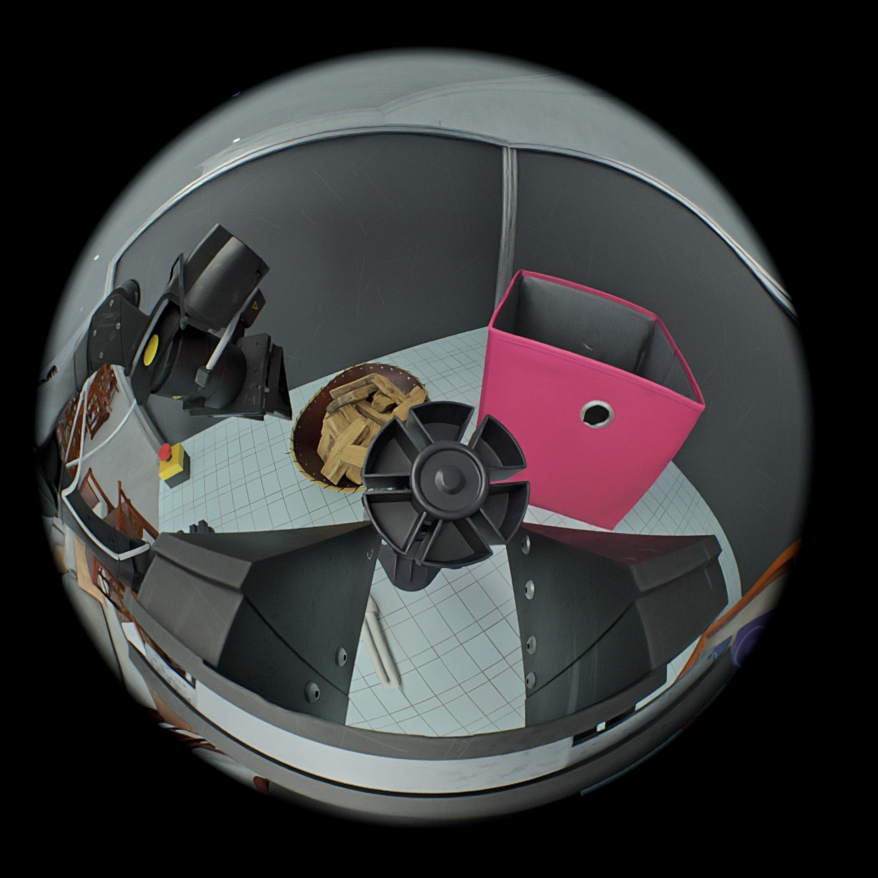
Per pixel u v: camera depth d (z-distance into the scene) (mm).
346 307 619
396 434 117
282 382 306
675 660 198
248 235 389
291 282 512
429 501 98
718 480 377
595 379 265
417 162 431
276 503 471
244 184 291
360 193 443
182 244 298
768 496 161
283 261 472
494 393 336
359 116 1181
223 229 123
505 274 733
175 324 134
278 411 280
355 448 428
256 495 480
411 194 492
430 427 126
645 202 269
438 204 536
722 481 364
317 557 59
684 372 276
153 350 136
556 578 60
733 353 261
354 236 512
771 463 159
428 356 757
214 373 193
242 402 234
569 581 52
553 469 380
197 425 577
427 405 110
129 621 345
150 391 147
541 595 68
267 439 572
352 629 77
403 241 572
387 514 112
